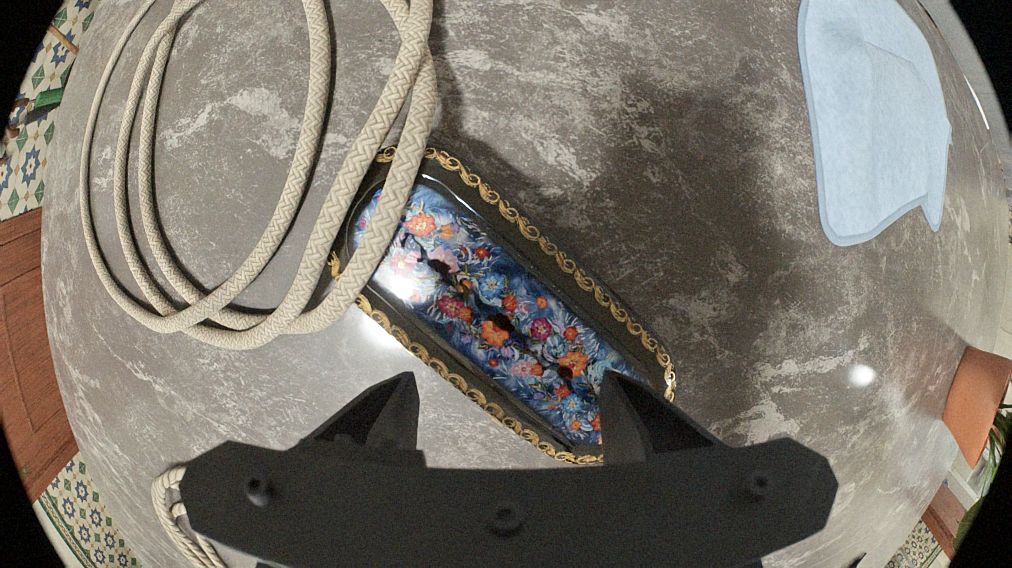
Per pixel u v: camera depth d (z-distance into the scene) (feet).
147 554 0.878
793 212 0.562
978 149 0.463
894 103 0.485
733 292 0.592
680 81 0.520
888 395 0.657
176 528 0.702
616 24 0.501
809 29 0.474
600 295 0.499
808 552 0.787
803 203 0.558
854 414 0.661
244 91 0.515
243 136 0.532
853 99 0.457
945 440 0.768
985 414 0.332
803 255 0.578
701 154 0.544
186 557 0.811
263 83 0.514
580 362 0.509
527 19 0.501
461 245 0.476
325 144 0.540
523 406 0.525
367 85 0.522
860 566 0.924
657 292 0.591
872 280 0.588
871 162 0.495
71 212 0.541
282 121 0.530
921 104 0.423
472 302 0.491
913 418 0.689
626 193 0.559
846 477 0.712
